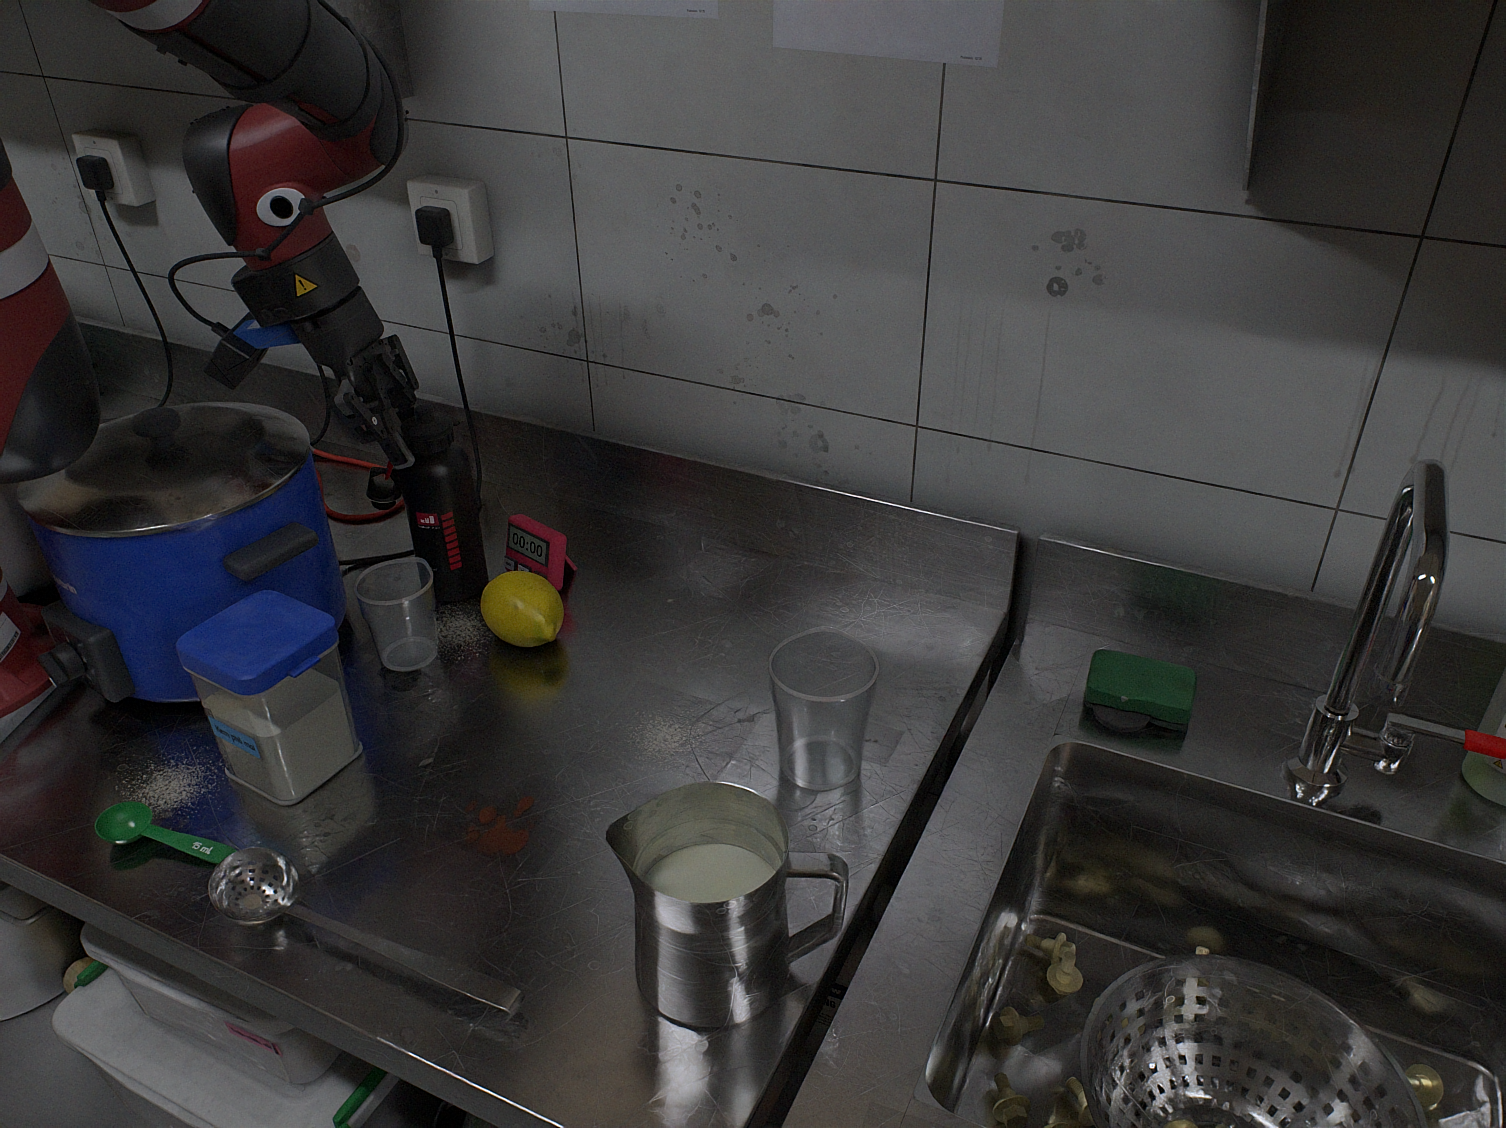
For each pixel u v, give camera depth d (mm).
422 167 1314
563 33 1155
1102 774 1079
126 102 1464
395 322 1454
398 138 981
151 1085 1295
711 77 1111
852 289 1158
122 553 1004
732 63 1095
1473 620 1056
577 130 1203
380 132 965
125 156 1477
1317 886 1037
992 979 1079
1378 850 991
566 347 1354
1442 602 1060
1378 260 942
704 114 1133
